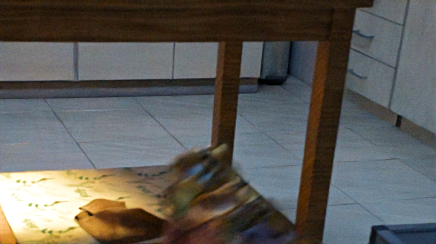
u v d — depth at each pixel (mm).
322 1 1924
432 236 1750
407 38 3780
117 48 4015
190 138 3666
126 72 4075
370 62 4058
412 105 3782
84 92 4082
